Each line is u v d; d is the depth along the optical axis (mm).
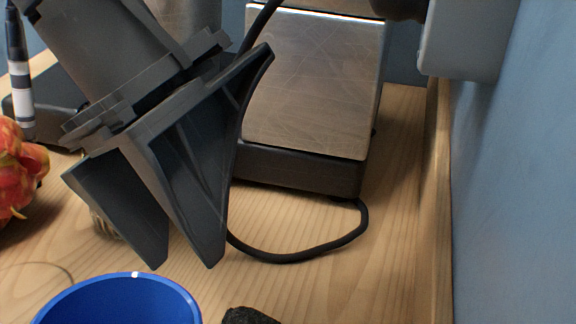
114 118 296
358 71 472
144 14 319
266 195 550
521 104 254
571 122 181
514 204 234
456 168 427
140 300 326
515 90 271
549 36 228
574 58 190
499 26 309
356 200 543
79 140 326
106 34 314
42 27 317
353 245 499
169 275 454
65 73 617
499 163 277
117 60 318
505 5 303
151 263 374
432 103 612
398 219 534
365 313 436
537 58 240
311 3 455
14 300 424
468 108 421
